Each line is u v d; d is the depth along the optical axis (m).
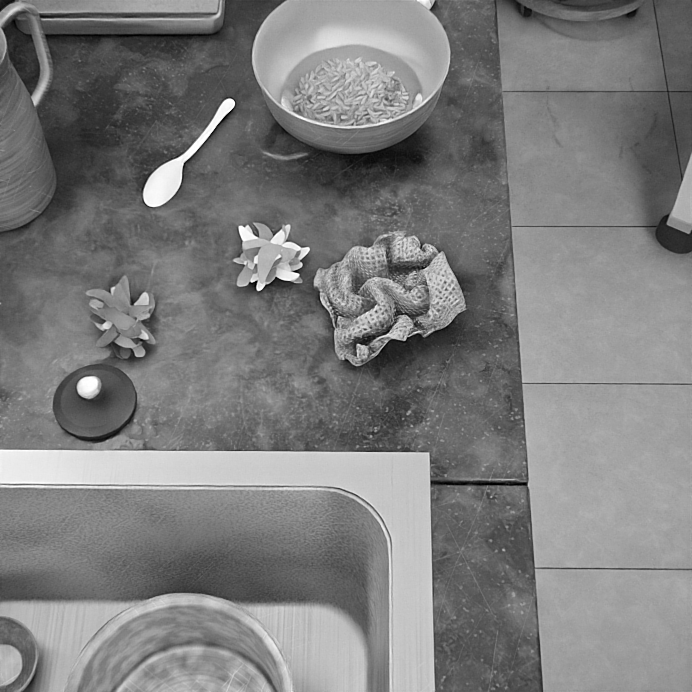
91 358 1.020
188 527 1.007
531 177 2.191
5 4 1.236
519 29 2.380
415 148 1.131
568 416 1.941
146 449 0.975
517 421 0.983
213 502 0.973
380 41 1.167
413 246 1.042
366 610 1.069
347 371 1.010
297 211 1.095
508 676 0.877
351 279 1.045
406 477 0.958
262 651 1.026
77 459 0.970
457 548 0.928
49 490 0.962
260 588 1.097
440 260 1.015
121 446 0.977
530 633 0.893
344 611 1.109
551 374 1.981
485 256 1.067
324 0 1.145
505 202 1.097
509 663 0.882
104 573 1.078
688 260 2.093
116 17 1.218
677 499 1.865
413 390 0.999
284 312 1.040
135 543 1.031
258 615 1.112
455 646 0.889
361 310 1.019
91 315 1.019
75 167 1.125
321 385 1.003
